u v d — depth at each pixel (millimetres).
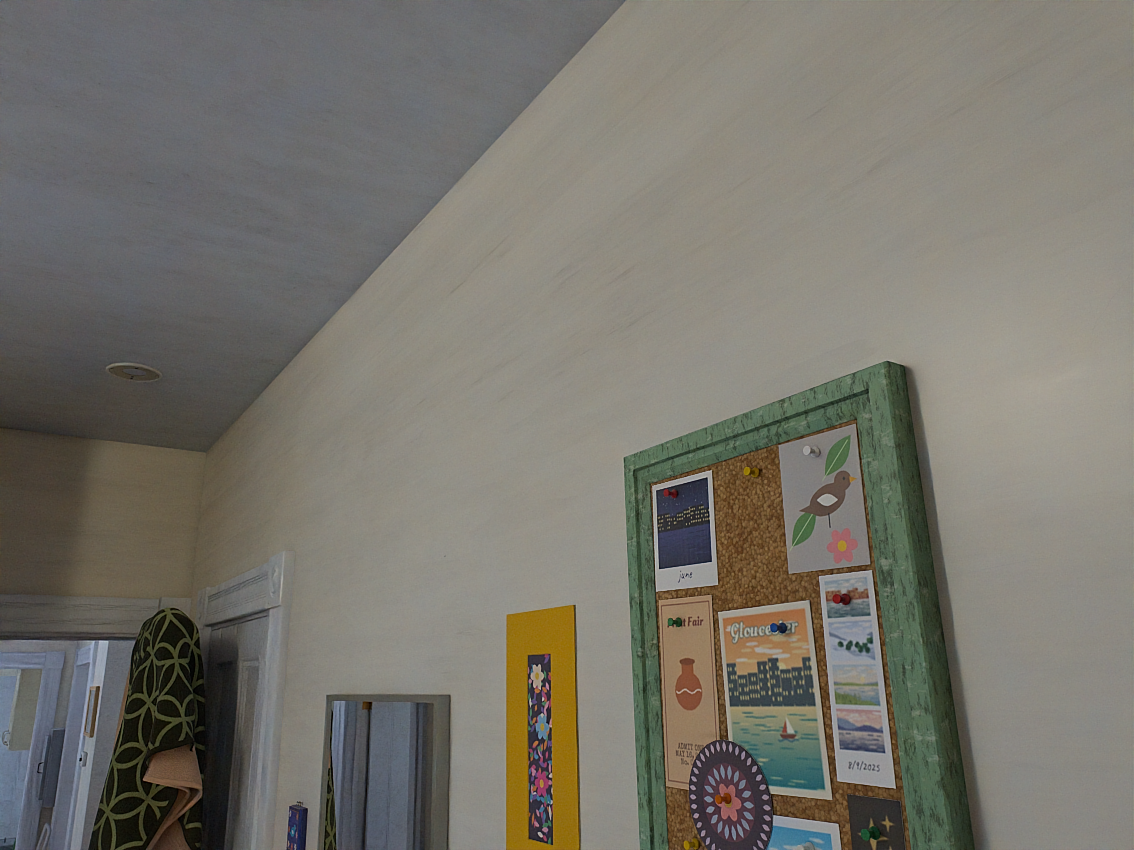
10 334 2033
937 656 580
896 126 688
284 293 1852
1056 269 561
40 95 1221
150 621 2156
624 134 1030
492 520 1170
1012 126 602
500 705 1079
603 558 939
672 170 937
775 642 693
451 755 1170
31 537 2718
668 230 927
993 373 587
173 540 2952
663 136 961
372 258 1708
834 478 666
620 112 1045
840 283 713
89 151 1350
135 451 2956
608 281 1012
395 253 1668
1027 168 588
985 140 619
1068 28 578
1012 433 570
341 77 1198
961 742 568
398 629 1387
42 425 2733
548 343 1111
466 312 1344
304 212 1537
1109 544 510
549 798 956
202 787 2027
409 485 1436
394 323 1615
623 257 993
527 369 1149
